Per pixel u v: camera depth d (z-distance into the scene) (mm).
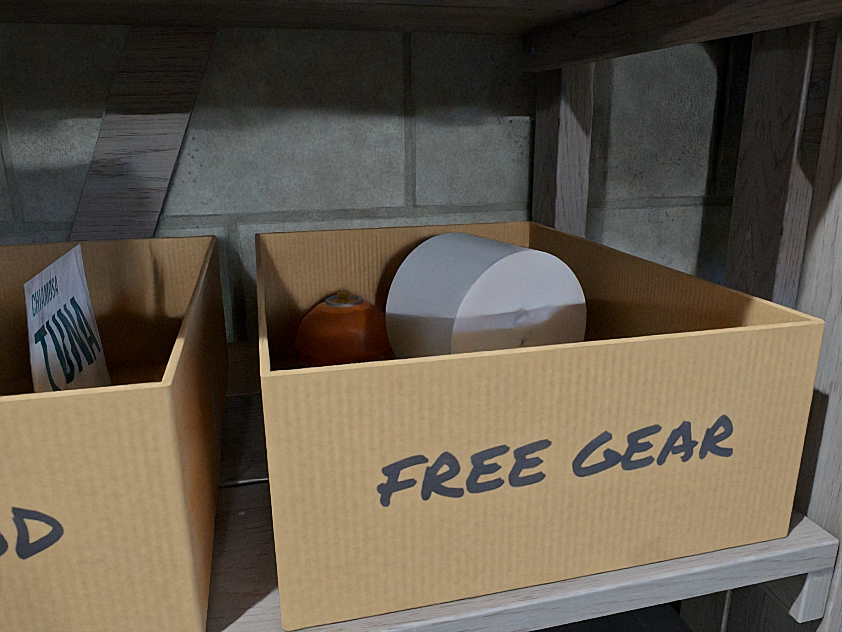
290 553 292
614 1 508
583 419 311
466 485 304
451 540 311
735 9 392
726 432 335
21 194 641
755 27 382
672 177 815
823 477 379
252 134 680
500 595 326
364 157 715
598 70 754
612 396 312
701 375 322
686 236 844
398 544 304
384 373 279
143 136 635
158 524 272
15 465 251
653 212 823
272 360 637
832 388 368
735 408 333
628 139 787
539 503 318
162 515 272
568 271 500
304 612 302
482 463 303
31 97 621
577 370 303
